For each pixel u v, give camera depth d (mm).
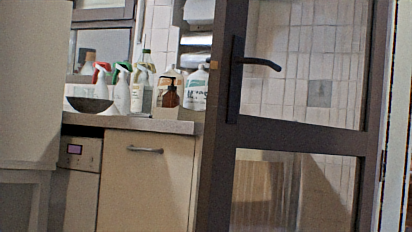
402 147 3041
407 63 3037
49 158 2510
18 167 2411
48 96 2492
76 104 2632
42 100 2471
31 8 2411
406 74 3034
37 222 2501
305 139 2116
